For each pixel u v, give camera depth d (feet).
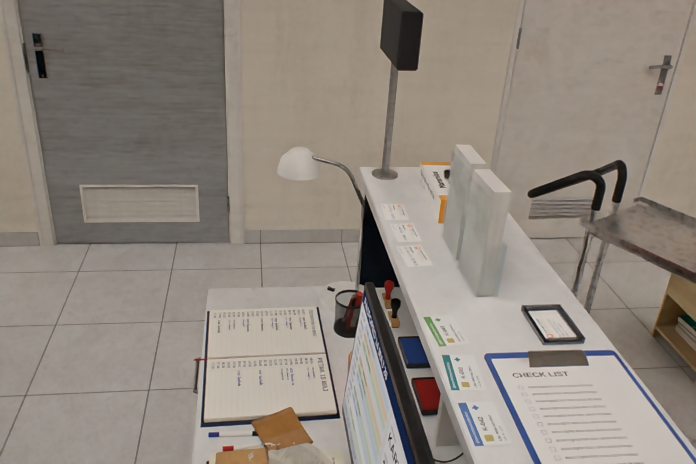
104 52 10.101
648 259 6.394
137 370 8.710
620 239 6.216
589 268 11.871
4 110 10.294
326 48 10.521
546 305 4.002
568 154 11.996
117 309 9.894
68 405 8.067
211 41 10.239
